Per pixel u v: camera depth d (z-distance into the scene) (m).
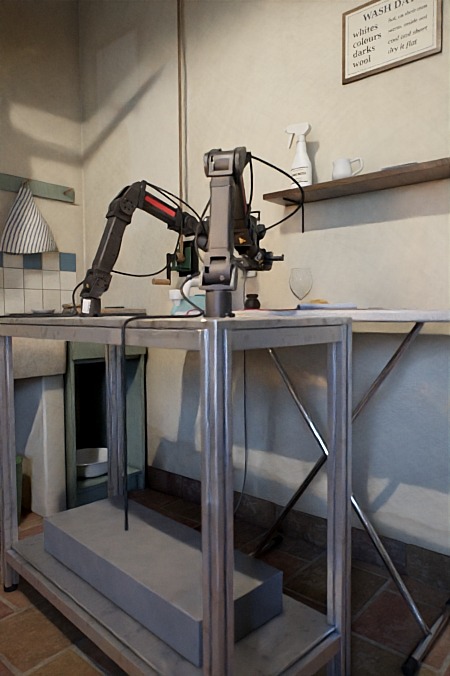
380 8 1.596
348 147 1.701
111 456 1.797
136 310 2.354
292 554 1.774
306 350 1.845
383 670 1.197
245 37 1.970
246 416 2.046
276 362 1.566
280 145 1.883
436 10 1.485
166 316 0.994
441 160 1.363
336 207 1.740
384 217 1.628
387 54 1.587
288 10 1.835
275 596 1.168
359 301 1.698
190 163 2.197
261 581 1.140
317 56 1.765
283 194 1.706
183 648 1.033
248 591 1.101
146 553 1.276
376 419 1.675
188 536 1.371
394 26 1.569
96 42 2.610
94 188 2.675
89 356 2.150
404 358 1.604
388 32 1.582
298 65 1.817
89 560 1.308
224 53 2.044
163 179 2.316
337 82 1.718
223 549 0.850
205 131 2.130
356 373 1.716
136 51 2.404
